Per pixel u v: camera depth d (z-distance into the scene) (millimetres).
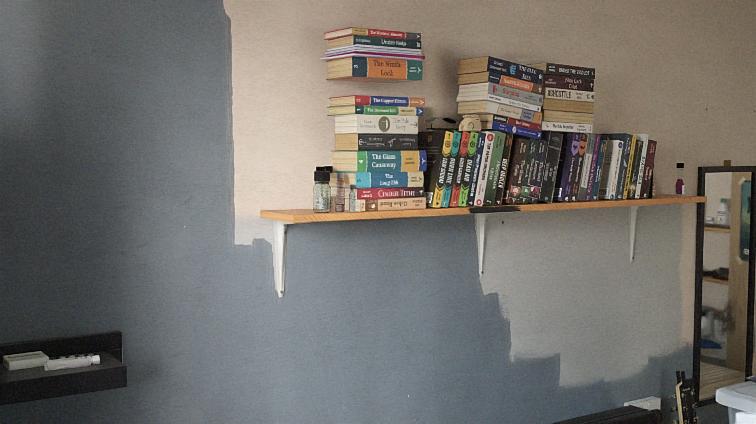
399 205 2188
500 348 2617
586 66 2742
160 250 2028
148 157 1999
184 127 2042
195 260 2076
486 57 2328
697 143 3059
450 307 2504
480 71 2343
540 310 2697
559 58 2677
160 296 2035
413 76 2196
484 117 2371
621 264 2884
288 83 2181
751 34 3189
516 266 2632
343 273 2302
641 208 2921
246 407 2172
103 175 1946
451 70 2455
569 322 2769
